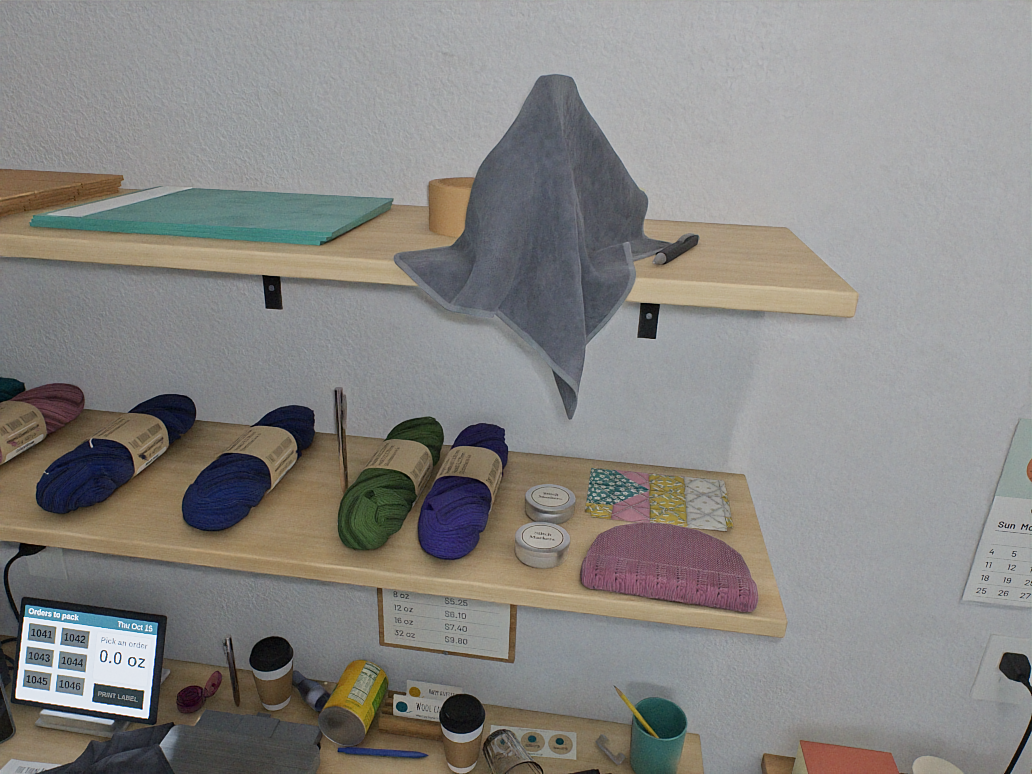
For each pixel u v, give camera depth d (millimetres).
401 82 872
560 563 787
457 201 732
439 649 1167
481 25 836
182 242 680
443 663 1196
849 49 792
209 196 855
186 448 1003
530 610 1130
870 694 1096
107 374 1084
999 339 880
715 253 714
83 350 1075
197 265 669
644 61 825
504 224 587
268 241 694
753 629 727
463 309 595
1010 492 940
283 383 1046
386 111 886
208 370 1056
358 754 1109
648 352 950
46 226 722
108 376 1085
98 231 712
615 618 1113
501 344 976
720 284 607
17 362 1100
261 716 1137
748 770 1185
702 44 810
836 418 946
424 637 1163
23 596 1279
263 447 891
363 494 805
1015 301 862
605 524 865
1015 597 993
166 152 945
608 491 932
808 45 796
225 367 1050
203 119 923
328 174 925
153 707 1118
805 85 810
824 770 1048
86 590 1252
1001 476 934
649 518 878
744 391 951
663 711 1121
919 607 1030
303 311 1000
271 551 794
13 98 949
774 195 857
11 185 825
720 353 937
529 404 1002
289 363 1033
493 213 593
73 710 1133
